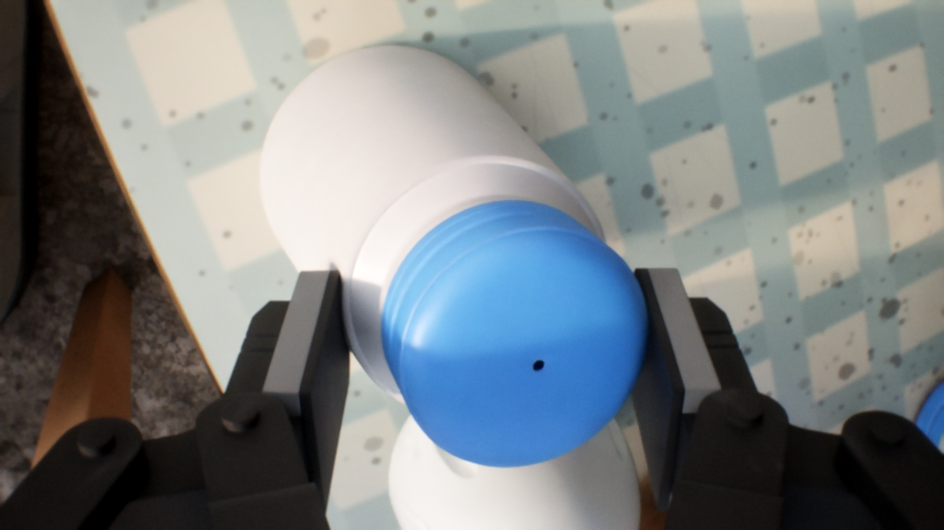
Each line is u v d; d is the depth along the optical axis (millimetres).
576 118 244
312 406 129
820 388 299
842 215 278
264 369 139
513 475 209
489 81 235
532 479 208
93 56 206
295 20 217
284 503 99
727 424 118
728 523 96
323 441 137
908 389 312
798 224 275
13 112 781
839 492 113
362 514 267
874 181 278
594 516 207
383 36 224
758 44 251
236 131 222
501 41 232
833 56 259
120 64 209
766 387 292
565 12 234
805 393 298
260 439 117
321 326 142
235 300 236
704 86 251
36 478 109
